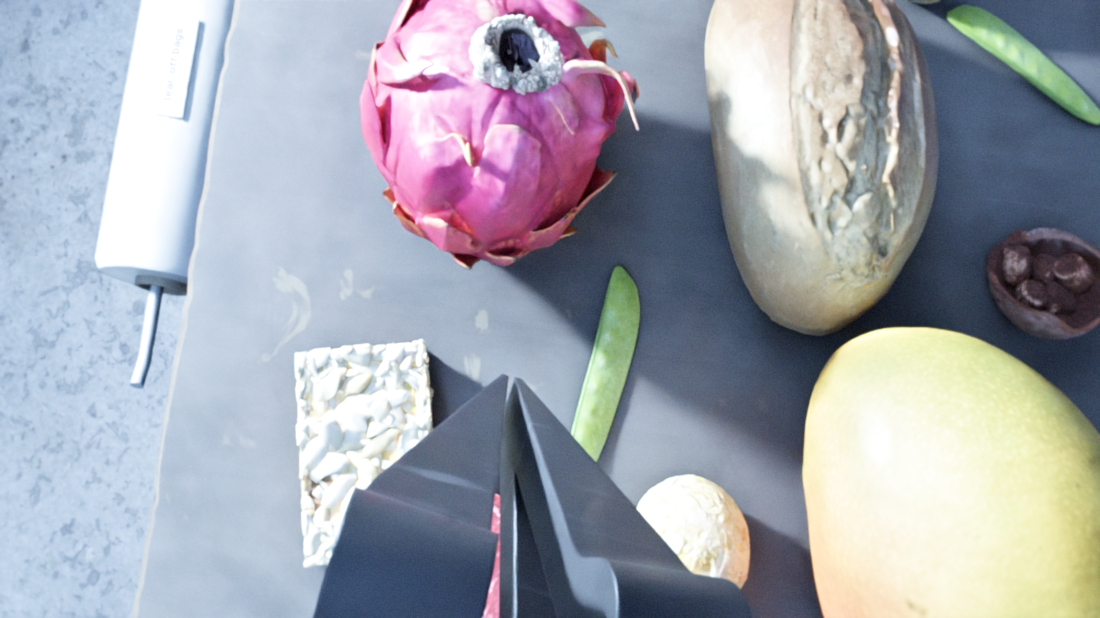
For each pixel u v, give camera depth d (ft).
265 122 1.315
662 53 1.394
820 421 1.138
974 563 0.956
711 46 1.243
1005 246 1.357
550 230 1.113
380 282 1.293
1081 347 1.382
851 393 1.097
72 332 3.705
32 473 3.599
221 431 1.237
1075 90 1.440
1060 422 1.013
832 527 1.083
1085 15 1.479
